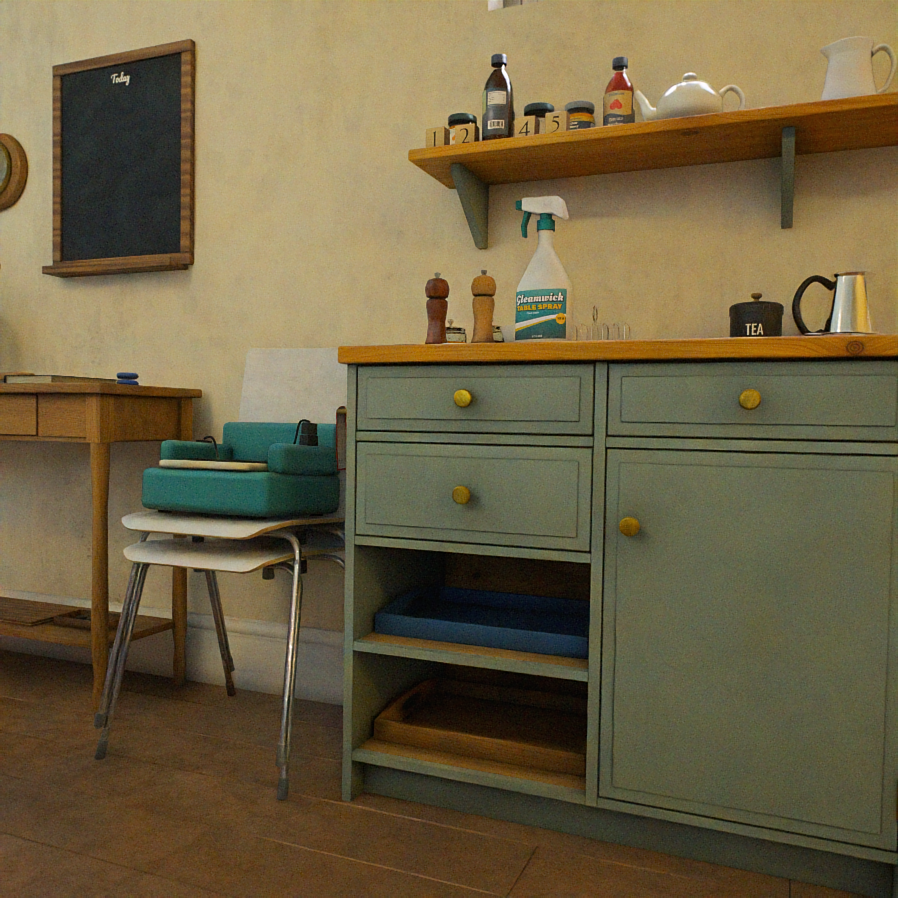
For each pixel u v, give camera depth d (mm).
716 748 1319
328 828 1476
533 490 1421
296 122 2142
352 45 2075
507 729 1682
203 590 2295
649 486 1347
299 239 2148
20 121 2505
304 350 2051
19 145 2491
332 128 2102
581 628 1666
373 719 1655
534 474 1420
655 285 1811
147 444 2355
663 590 1343
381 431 1557
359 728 1602
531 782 1452
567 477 1398
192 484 1697
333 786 1646
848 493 1237
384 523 1531
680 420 1326
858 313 1535
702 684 1324
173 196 2281
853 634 1240
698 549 1321
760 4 1716
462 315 1983
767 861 1345
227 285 2237
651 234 1812
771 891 1300
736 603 1301
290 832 1459
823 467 1252
